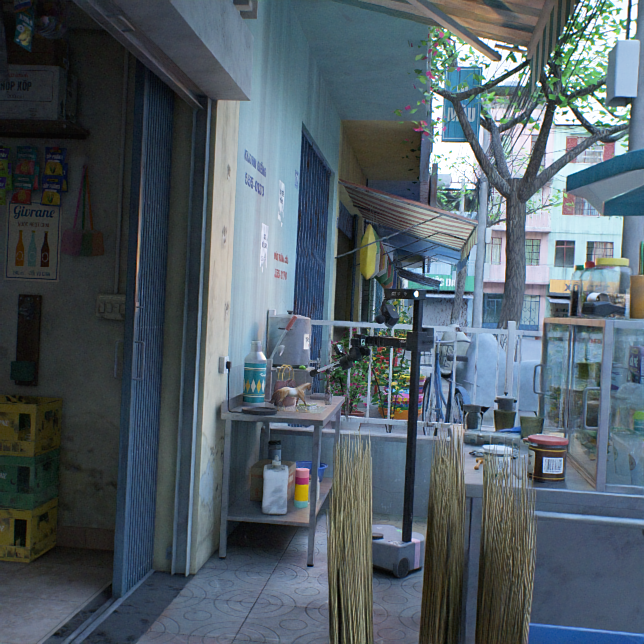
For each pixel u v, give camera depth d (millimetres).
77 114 4215
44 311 4245
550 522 2209
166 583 3754
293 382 4583
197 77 3494
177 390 3906
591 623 2199
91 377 4218
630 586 2186
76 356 4227
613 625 2192
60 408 4207
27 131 4196
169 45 3077
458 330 5225
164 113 3753
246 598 3613
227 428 4135
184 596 3602
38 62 4019
